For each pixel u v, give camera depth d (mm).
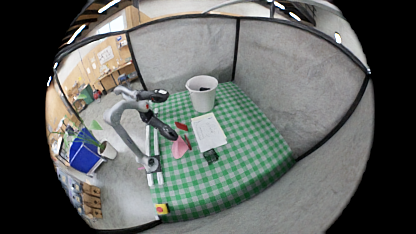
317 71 318
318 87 344
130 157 1388
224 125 851
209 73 1157
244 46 879
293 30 341
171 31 678
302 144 529
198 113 949
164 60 857
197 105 890
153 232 162
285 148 663
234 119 893
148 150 652
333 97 252
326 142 300
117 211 581
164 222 324
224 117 911
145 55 737
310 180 170
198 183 539
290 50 446
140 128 1852
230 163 630
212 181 549
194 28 728
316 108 389
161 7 2094
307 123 476
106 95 2992
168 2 2026
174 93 1179
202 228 221
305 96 458
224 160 647
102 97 2930
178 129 827
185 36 761
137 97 633
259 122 862
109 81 3134
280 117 730
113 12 1109
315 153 347
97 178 855
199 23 703
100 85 2927
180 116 926
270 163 599
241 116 916
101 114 2159
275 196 268
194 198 469
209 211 410
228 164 625
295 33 341
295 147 600
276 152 652
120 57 2755
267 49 634
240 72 1123
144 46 671
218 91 1186
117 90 583
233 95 1132
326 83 281
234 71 1222
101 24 1111
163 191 482
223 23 758
